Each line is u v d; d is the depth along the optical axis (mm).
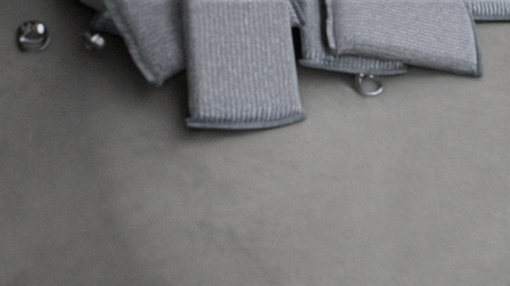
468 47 724
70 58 670
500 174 646
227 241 567
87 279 532
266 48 651
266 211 590
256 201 595
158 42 637
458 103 696
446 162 647
